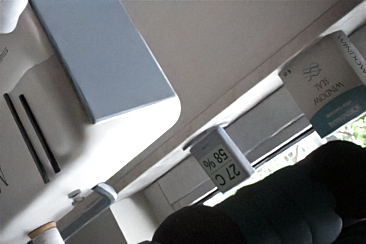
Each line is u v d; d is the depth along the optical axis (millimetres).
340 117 767
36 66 423
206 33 923
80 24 445
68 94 412
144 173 1025
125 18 473
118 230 1140
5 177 471
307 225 105
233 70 895
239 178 930
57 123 411
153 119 439
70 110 408
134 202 1184
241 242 101
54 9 442
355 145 113
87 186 505
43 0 442
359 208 107
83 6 458
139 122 430
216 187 1070
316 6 783
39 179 440
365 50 831
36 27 429
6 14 396
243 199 108
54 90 414
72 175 437
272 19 834
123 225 1142
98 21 456
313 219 105
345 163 111
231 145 931
